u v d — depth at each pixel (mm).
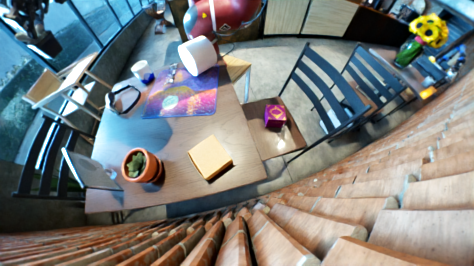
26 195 190
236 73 699
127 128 375
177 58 1843
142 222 736
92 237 297
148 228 472
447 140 114
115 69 1633
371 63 544
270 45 2000
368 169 298
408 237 53
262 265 127
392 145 379
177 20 1458
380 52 726
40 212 387
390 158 265
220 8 367
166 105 416
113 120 393
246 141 352
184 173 309
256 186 951
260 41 2073
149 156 258
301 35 2173
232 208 726
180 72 505
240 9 369
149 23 3126
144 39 2435
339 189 272
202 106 410
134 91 465
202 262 146
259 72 1608
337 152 1063
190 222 521
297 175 981
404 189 105
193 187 292
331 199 223
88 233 371
